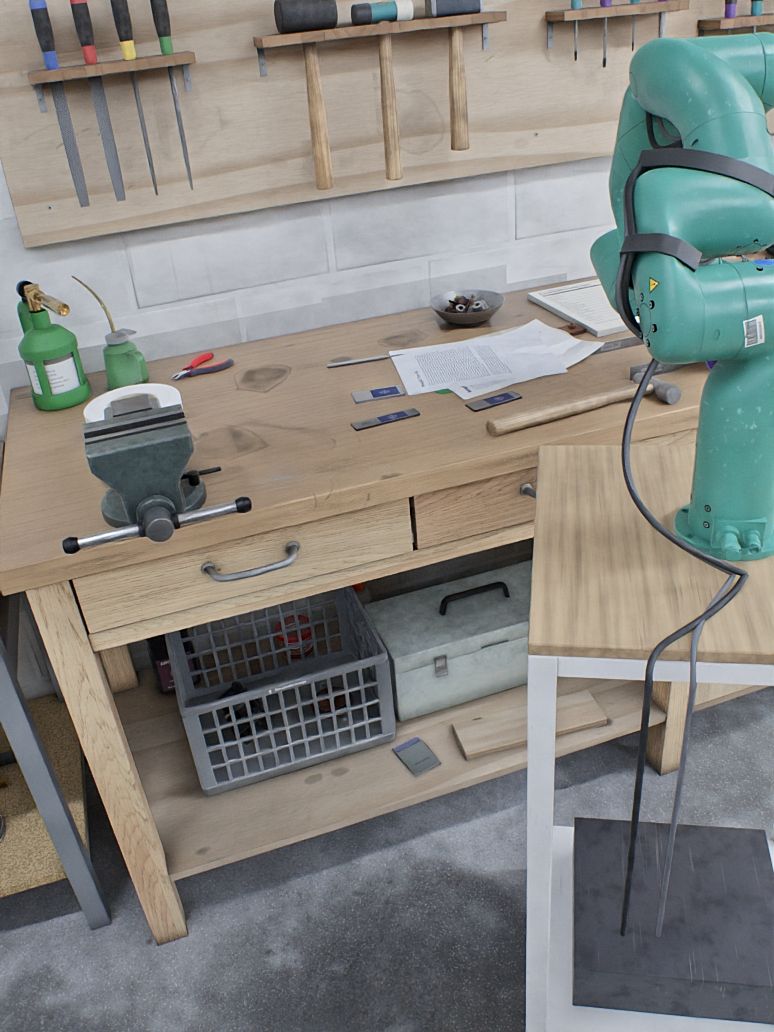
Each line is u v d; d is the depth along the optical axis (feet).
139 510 3.560
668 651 2.860
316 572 4.502
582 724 5.889
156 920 5.343
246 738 5.556
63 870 5.298
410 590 7.432
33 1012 5.143
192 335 5.838
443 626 6.095
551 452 4.057
